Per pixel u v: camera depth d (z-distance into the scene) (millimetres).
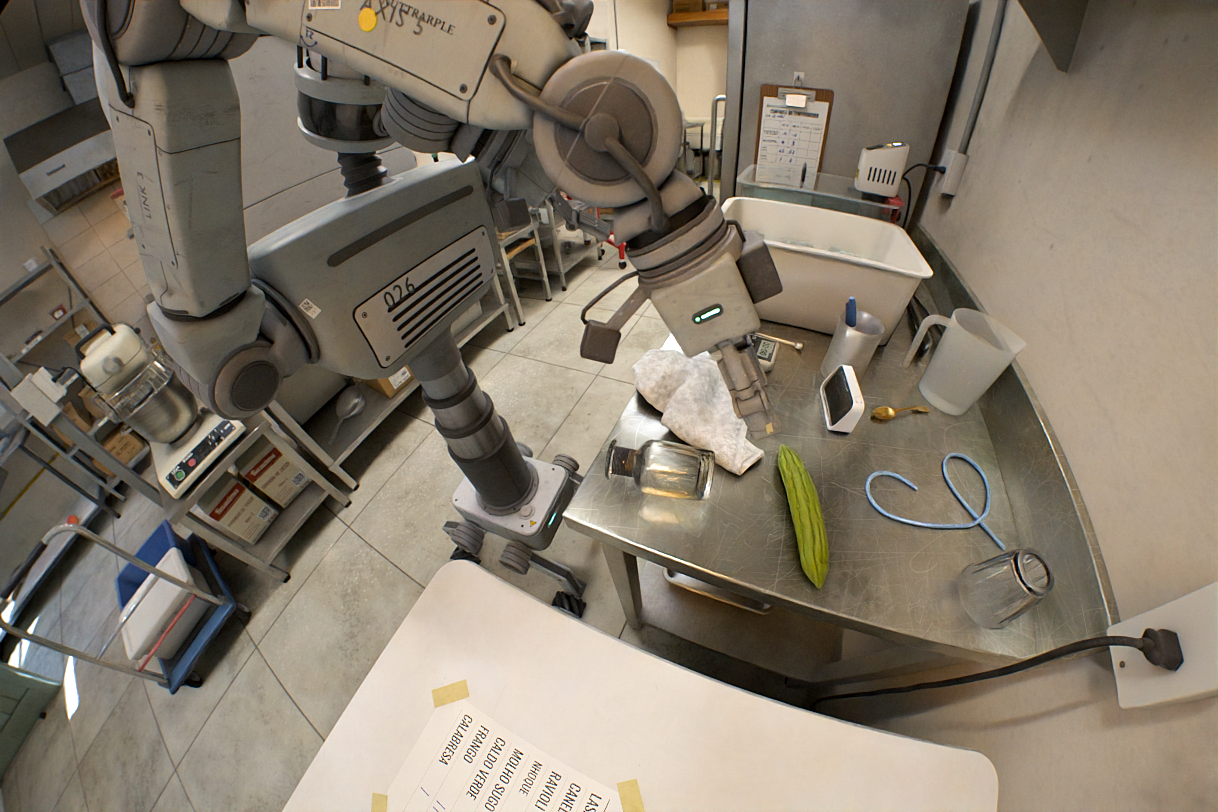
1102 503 230
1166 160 139
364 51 109
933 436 455
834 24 642
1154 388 183
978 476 398
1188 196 124
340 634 1024
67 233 911
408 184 393
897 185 647
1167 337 168
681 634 832
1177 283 152
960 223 664
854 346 482
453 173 457
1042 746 188
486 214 556
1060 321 337
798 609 341
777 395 537
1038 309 387
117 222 1213
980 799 162
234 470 1603
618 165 142
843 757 219
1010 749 223
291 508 1231
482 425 734
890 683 523
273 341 309
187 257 172
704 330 202
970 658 274
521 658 304
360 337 392
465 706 271
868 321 504
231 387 266
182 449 789
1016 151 425
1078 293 302
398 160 518
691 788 220
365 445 1679
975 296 562
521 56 117
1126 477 205
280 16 88
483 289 612
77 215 937
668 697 275
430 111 206
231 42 112
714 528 396
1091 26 179
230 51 118
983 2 428
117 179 1087
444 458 1589
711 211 172
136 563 611
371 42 106
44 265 737
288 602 1091
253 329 276
